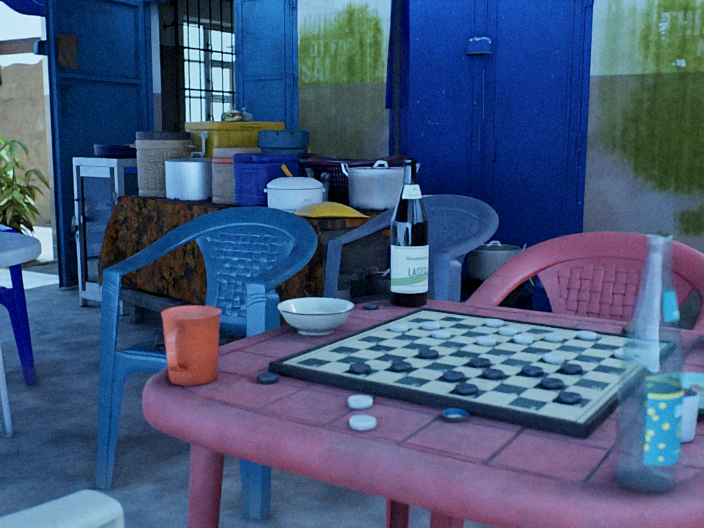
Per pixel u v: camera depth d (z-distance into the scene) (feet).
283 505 7.560
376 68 16.588
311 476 2.927
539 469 2.668
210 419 3.182
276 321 7.257
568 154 14.710
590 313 6.447
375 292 12.534
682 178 13.747
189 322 3.471
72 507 2.747
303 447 2.936
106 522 2.777
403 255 5.134
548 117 14.818
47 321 15.005
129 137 19.754
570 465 2.701
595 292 6.463
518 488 2.537
